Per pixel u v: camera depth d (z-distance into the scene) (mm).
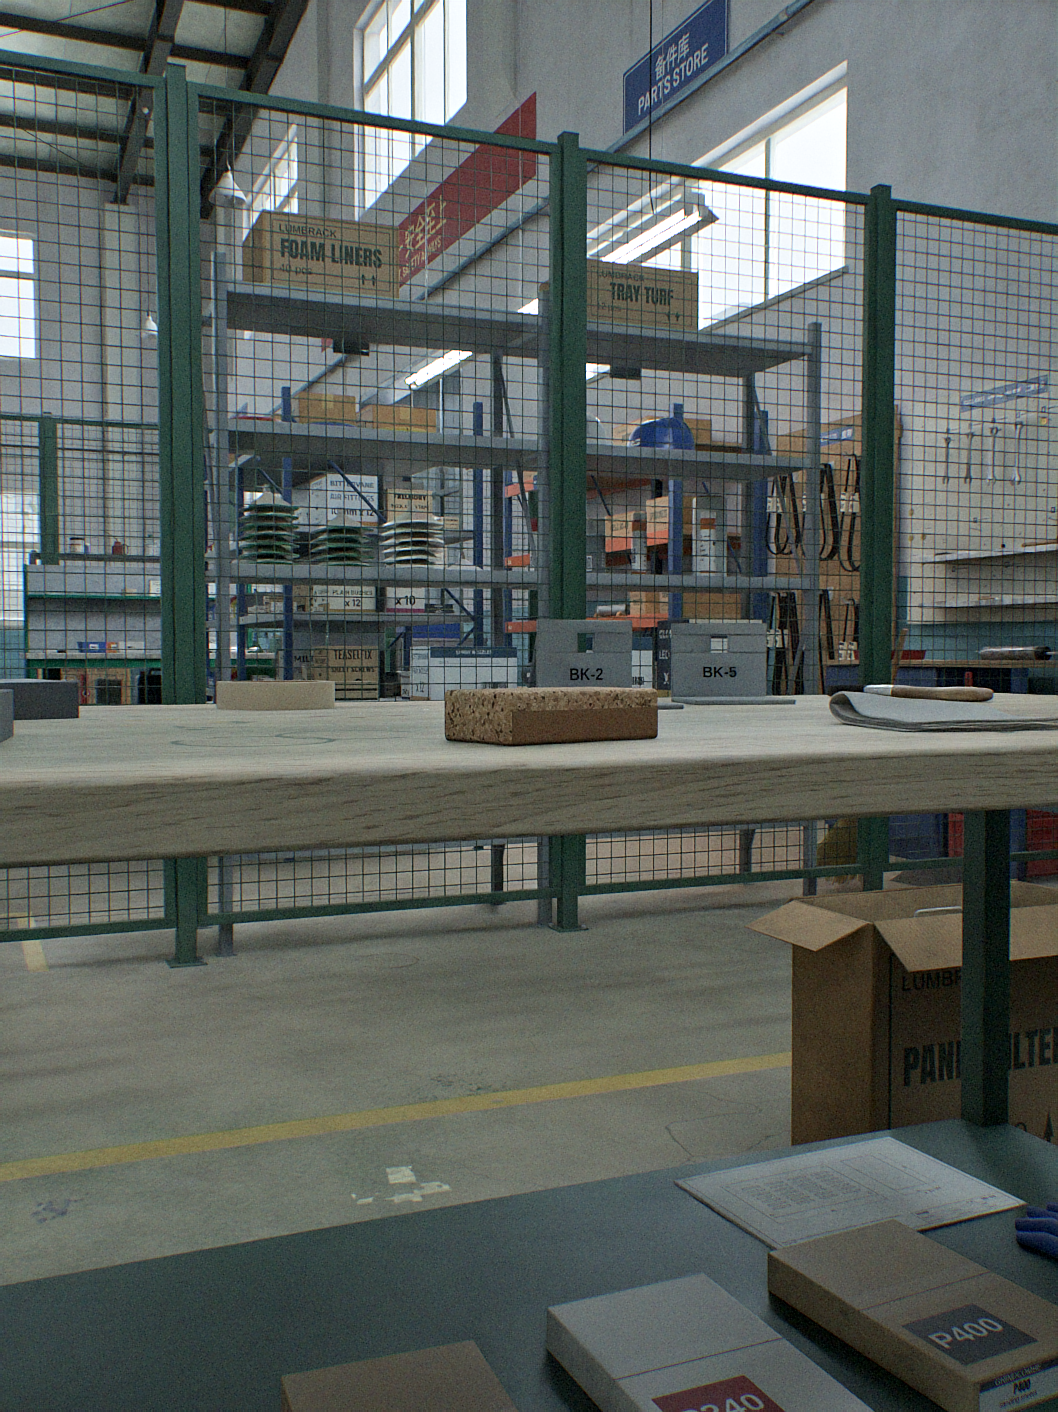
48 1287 1209
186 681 3624
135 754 654
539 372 4092
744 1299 1184
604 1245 1290
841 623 6596
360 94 14589
